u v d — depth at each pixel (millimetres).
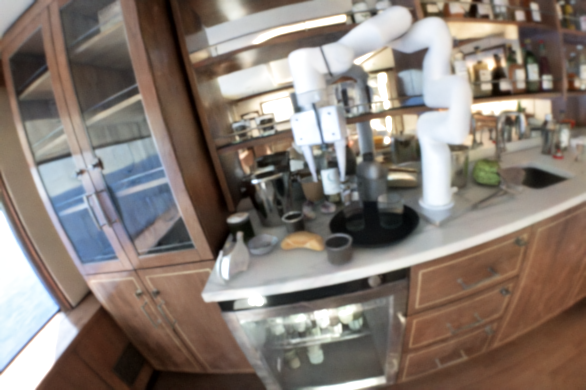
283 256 704
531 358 678
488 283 607
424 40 526
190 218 749
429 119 603
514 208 560
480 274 592
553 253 566
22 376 505
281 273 626
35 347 671
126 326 1001
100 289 912
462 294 622
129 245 803
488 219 564
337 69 484
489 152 1001
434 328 680
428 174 672
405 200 800
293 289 588
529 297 645
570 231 530
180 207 736
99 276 880
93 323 888
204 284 849
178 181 704
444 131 554
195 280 845
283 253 720
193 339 989
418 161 1051
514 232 536
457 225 594
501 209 582
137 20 524
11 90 578
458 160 744
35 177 716
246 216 826
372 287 616
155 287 874
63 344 701
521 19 650
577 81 692
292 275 607
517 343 790
